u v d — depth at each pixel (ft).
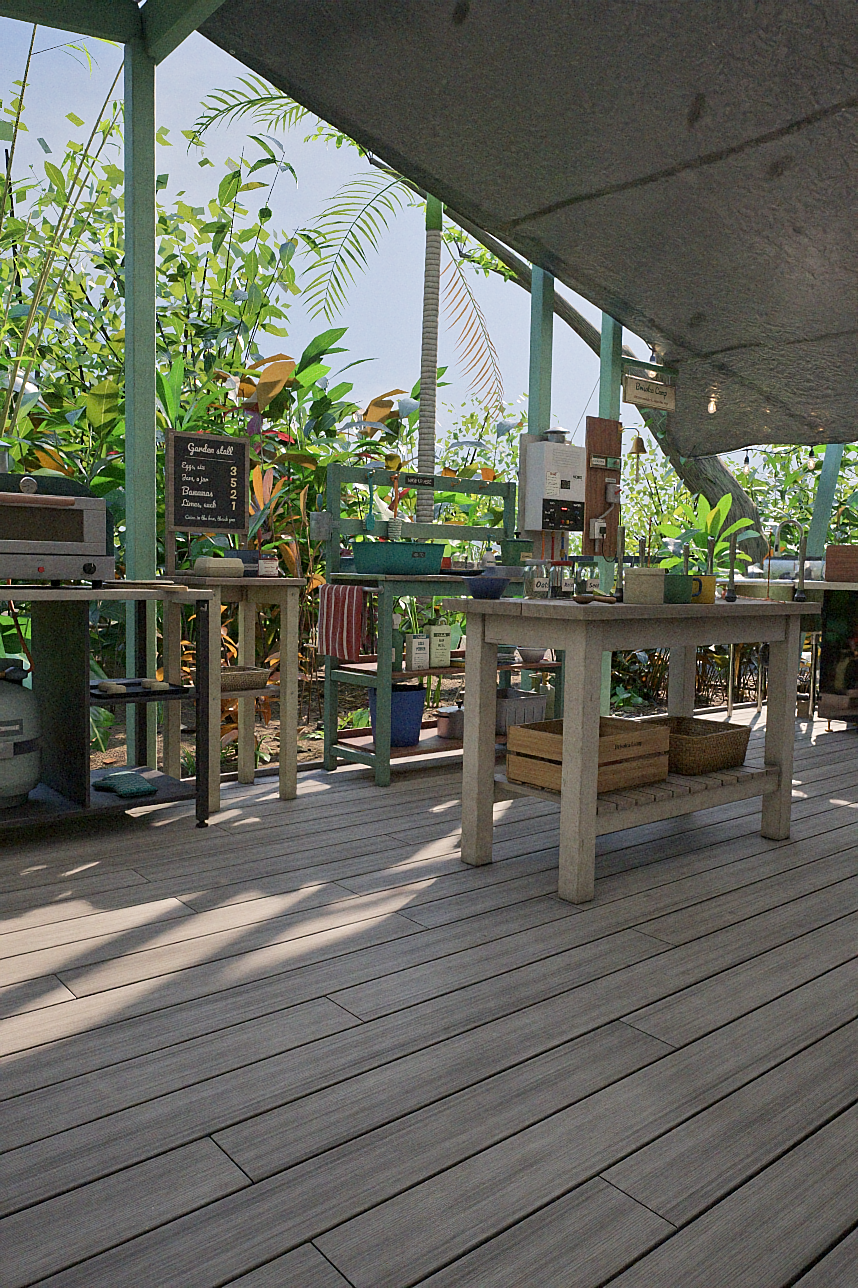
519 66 10.990
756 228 13.060
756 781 9.988
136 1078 5.289
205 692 10.281
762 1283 3.851
